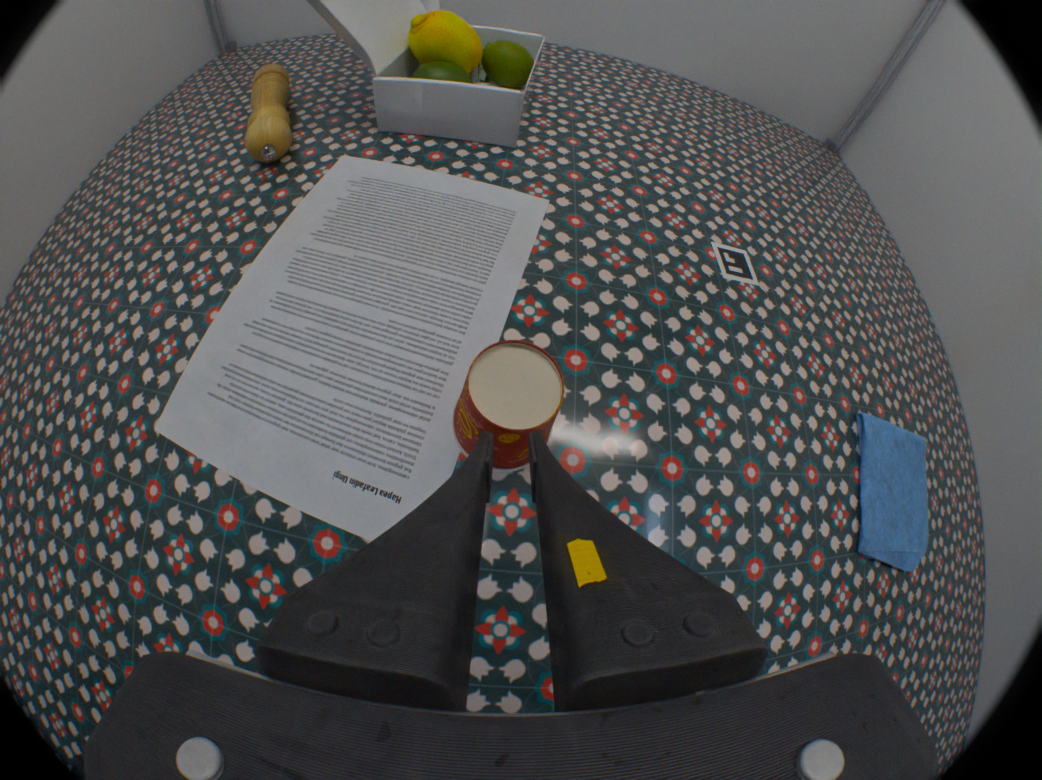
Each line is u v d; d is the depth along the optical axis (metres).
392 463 0.212
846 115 0.479
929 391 0.304
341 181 0.303
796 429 0.254
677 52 0.489
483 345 0.250
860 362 0.297
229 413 0.209
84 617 0.128
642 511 0.217
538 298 0.271
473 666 0.171
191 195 0.286
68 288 0.226
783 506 0.227
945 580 0.205
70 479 0.165
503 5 0.456
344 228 0.280
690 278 0.301
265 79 0.311
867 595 0.200
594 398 0.244
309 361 0.231
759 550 0.212
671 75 0.528
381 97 0.302
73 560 0.142
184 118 0.352
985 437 0.259
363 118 0.352
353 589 0.052
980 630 0.174
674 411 0.247
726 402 0.255
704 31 0.438
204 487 0.188
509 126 0.322
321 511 0.195
